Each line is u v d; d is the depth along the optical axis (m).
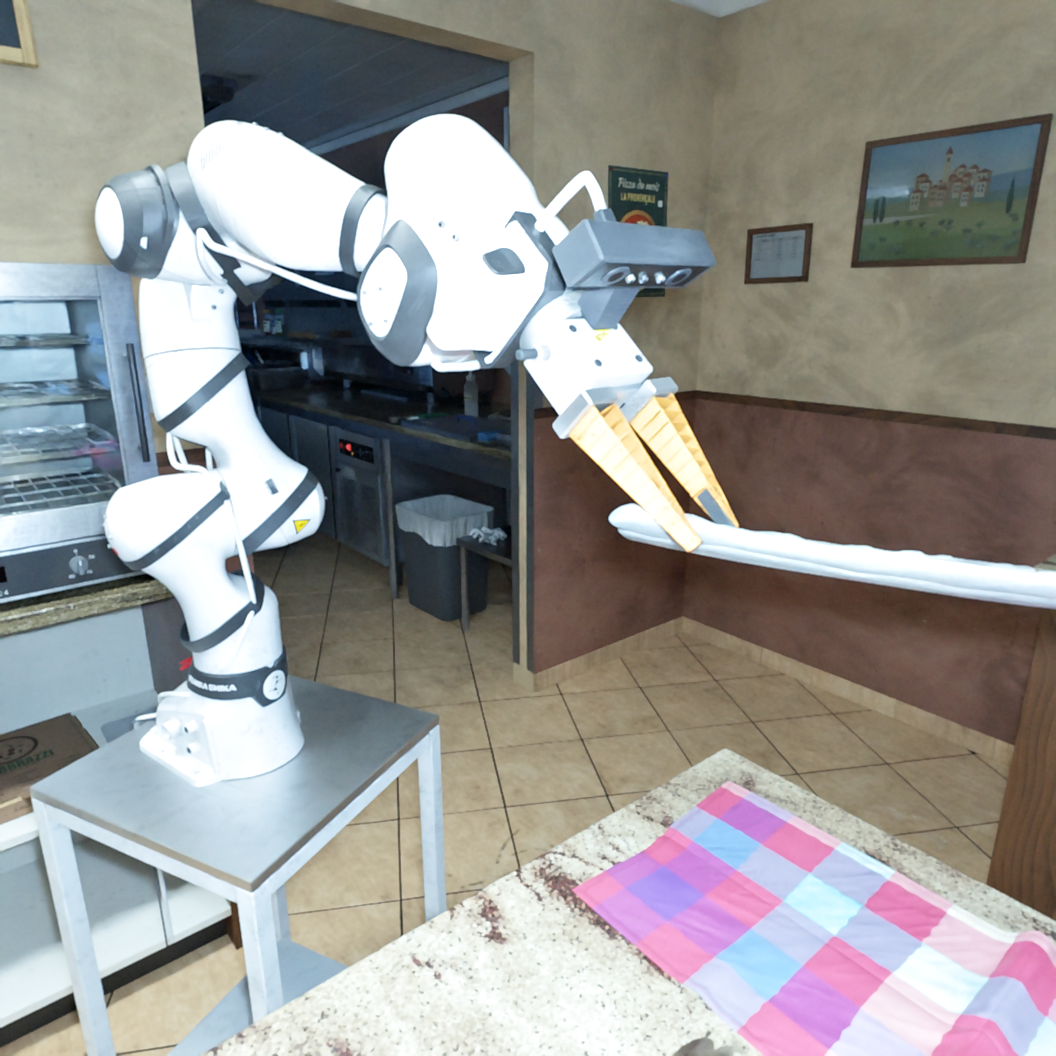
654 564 3.100
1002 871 1.548
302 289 5.676
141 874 1.764
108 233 0.766
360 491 3.746
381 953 0.577
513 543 2.741
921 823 2.102
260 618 0.947
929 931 0.594
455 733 2.551
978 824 2.101
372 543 3.747
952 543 2.368
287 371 4.650
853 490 2.589
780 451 2.781
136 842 0.874
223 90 3.497
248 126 0.731
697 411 3.040
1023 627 2.254
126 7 1.580
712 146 2.773
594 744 2.483
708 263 0.494
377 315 0.583
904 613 2.528
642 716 2.650
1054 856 1.465
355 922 1.775
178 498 0.867
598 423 0.467
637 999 0.538
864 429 2.521
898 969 0.560
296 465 0.964
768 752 2.435
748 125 2.648
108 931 1.604
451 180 0.516
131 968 1.614
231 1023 1.176
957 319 2.243
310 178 0.683
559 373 0.494
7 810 1.402
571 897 0.630
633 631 3.109
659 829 0.711
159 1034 1.505
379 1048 0.504
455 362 0.634
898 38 2.229
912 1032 0.512
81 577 1.324
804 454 2.708
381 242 0.559
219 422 0.885
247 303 0.915
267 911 0.824
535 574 2.685
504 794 2.234
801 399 2.680
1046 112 1.988
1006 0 2.011
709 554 0.514
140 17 1.599
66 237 1.602
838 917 0.608
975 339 2.215
